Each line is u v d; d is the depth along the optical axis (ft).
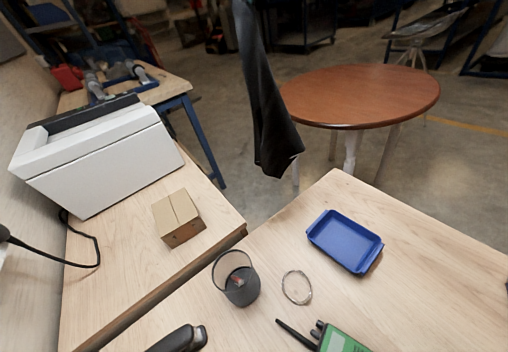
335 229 1.649
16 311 1.236
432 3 18.416
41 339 1.267
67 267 1.702
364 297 1.290
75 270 1.666
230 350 1.218
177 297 1.495
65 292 1.542
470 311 1.165
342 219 1.655
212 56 19.840
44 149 1.716
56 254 1.770
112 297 1.445
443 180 4.679
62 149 1.688
